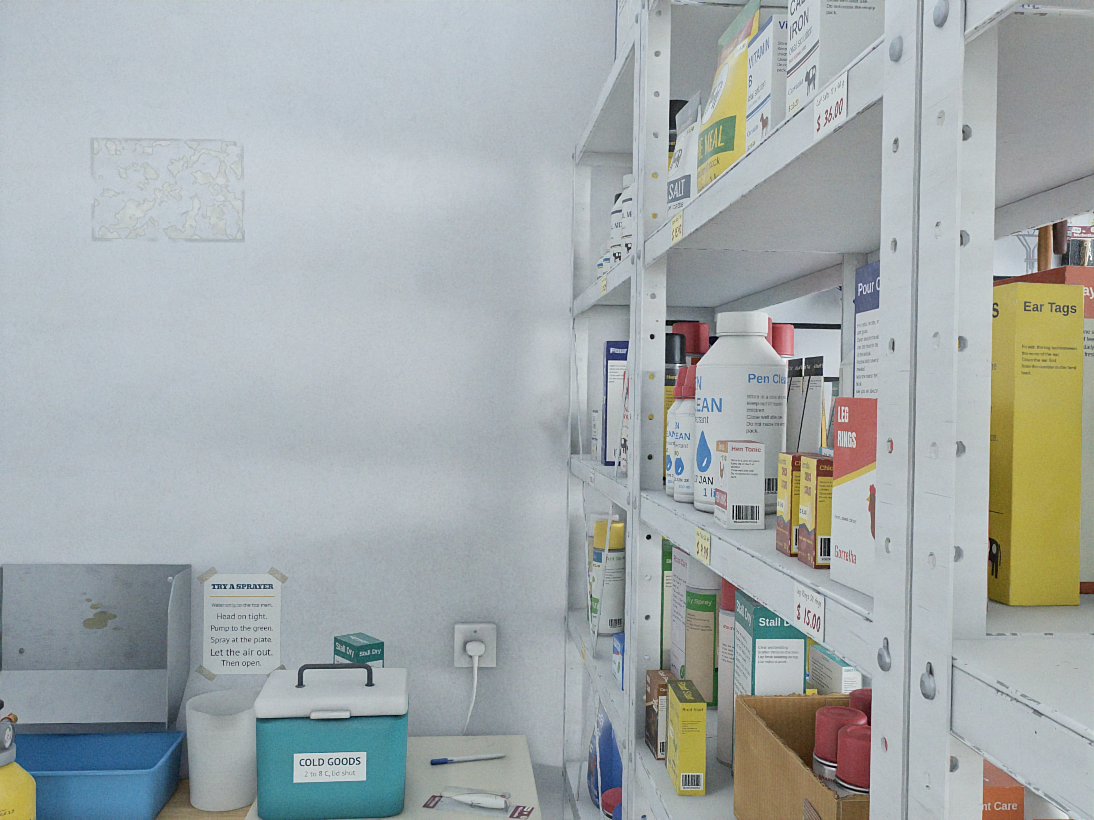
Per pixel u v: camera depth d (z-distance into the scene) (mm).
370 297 1987
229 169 1960
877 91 522
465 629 1978
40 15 1926
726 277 1513
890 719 488
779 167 678
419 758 1800
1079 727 345
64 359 1936
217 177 1958
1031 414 546
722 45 1030
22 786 1519
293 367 1975
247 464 1969
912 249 473
